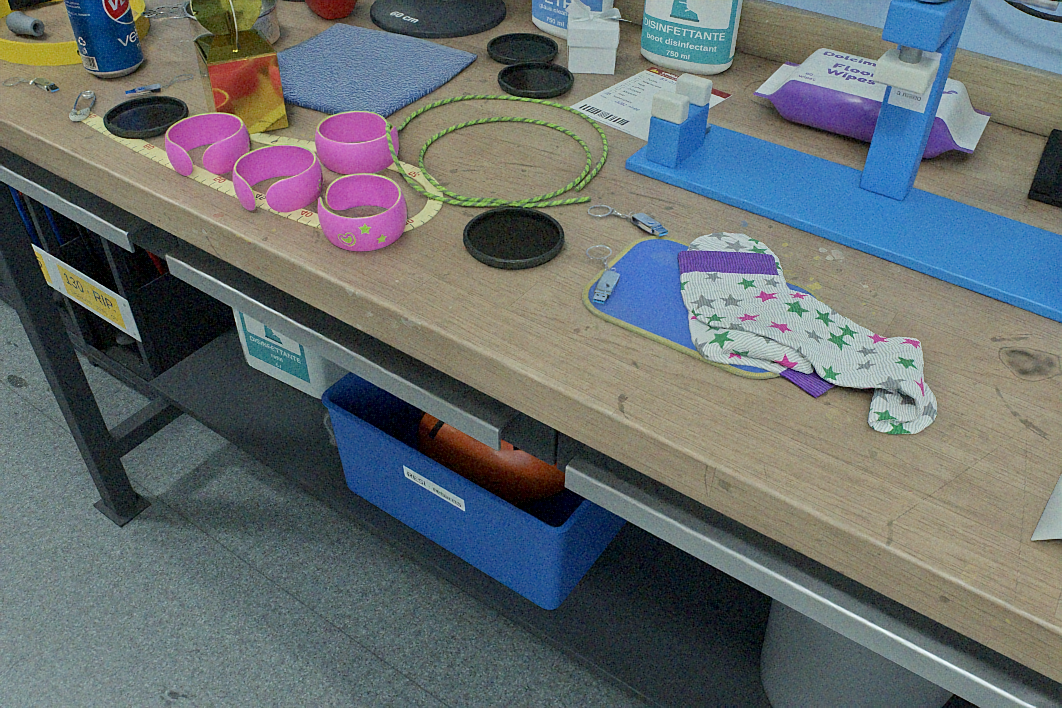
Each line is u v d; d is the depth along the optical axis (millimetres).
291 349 1531
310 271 689
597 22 951
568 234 729
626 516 647
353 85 929
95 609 1475
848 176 791
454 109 900
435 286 672
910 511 514
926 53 680
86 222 925
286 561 1559
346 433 1313
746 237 723
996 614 473
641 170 802
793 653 1047
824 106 848
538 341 625
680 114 759
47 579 1518
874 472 537
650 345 624
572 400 586
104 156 819
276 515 1636
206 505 1651
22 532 1592
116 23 914
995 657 541
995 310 662
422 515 1318
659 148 790
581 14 944
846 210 747
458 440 1280
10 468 1708
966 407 581
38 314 1321
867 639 567
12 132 878
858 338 622
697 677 1188
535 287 673
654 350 620
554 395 594
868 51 941
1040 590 473
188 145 824
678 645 1225
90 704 1347
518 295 665
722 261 686
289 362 1559
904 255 698
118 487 1590
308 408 1566
